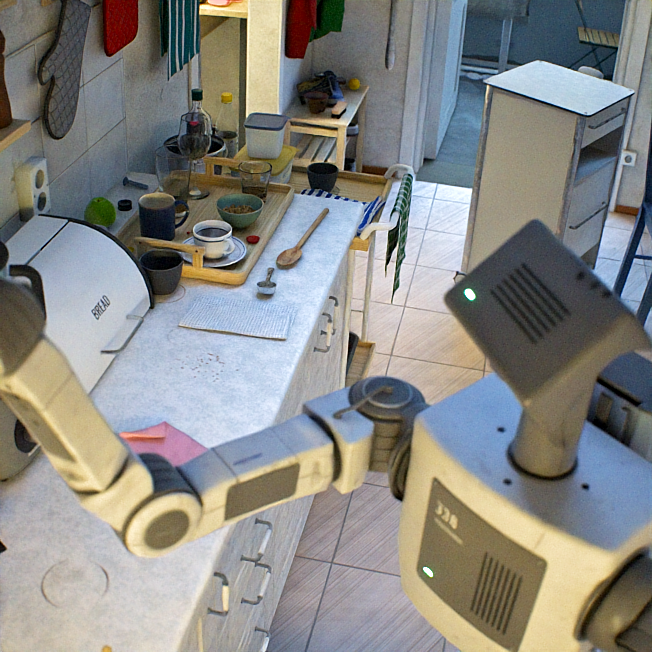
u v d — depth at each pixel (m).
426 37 4.191
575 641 0.929
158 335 1.701
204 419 1.503
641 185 4.248
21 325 0.723
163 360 1.635
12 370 0.735
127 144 2.271
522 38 5.947
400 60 4.206
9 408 1.316
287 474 1.032
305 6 3.628
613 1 5.651
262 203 2.054
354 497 2.632
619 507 0.906
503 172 3.280
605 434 1.007
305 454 1.035
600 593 0.872
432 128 4.628
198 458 1.010
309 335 1.736
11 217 1.752
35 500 1.320
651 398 0.995
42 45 1.738
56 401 0.781
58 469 0.871
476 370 3.187
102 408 1.512
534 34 5.912
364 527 2.532
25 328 0.727
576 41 5.865
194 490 0.976
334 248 2.014
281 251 1.991
